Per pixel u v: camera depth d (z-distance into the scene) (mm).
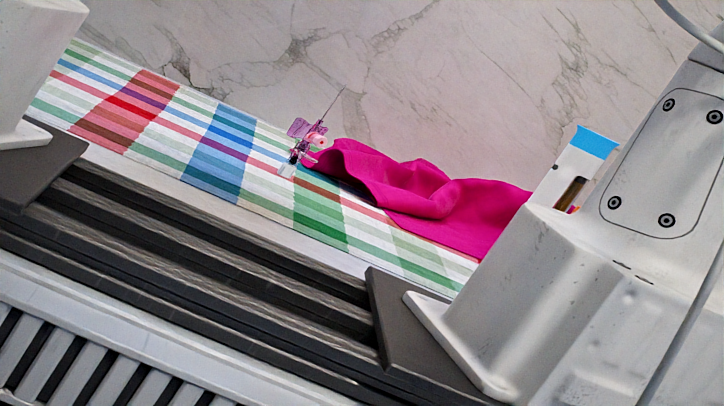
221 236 693
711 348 579
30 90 605
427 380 562
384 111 1317
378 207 1104
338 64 1306
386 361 567
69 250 563
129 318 554
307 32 1298
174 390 533
